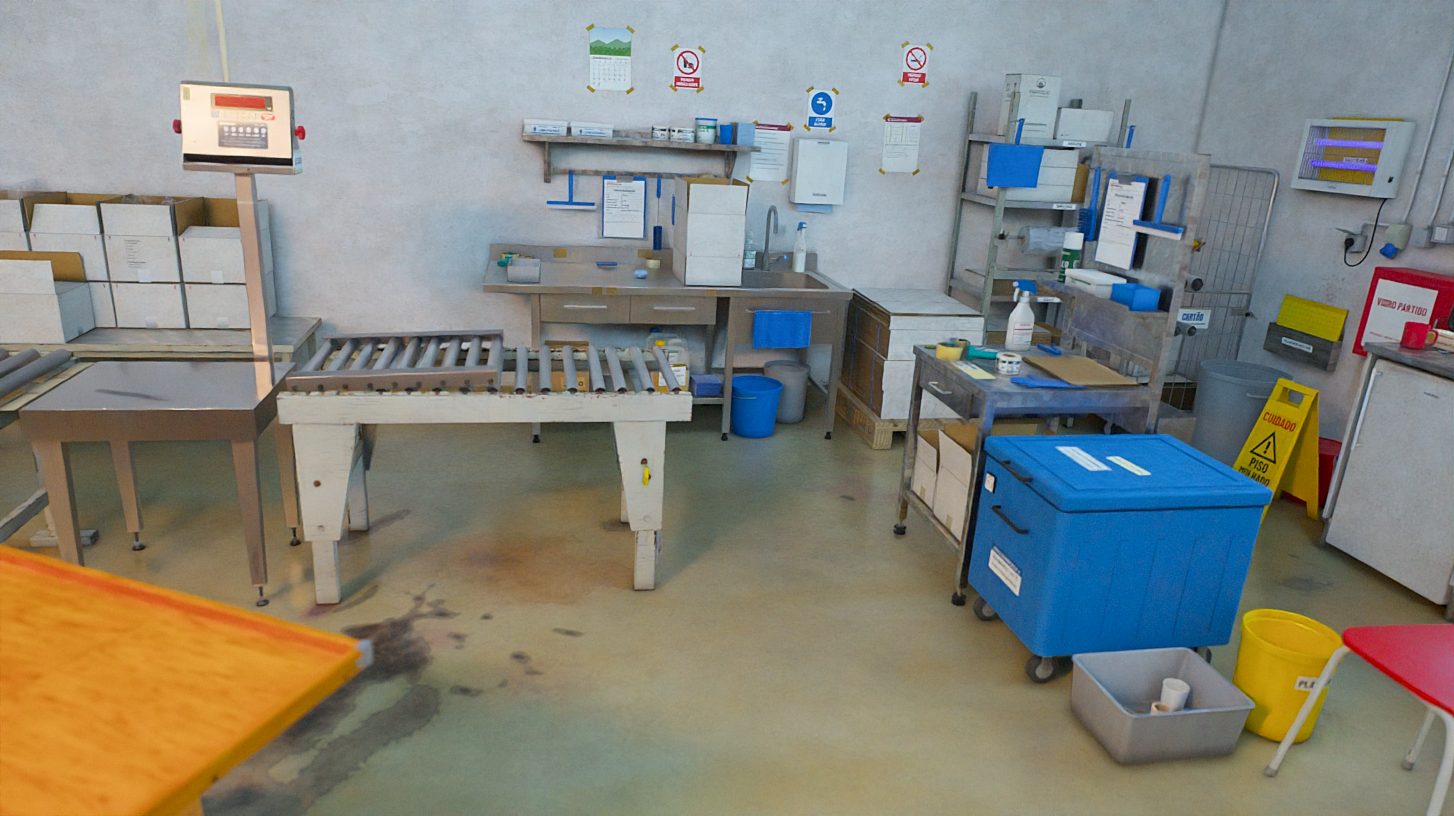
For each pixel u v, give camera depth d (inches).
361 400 113.14
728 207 176.24
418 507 150.82
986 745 101.21
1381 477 144.07
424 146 185.49
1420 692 82.34
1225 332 208.39
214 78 174.76
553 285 171.89
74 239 164.43
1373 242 171.25
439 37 179.80
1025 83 185.77
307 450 113.97
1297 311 187.93
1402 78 165.28
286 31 174.56
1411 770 101.29
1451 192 156.55
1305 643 108.40
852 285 212.05
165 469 159.57
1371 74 171.42
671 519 151.98
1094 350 229.51
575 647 114.79
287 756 93.25
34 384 124.64
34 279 154.92
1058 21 201.80
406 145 184.80
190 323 172.77
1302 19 186.80
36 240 163.41
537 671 109.52
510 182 190.78
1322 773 99.95
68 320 159.91
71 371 120.47
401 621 118.15
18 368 117.05
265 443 173.70
